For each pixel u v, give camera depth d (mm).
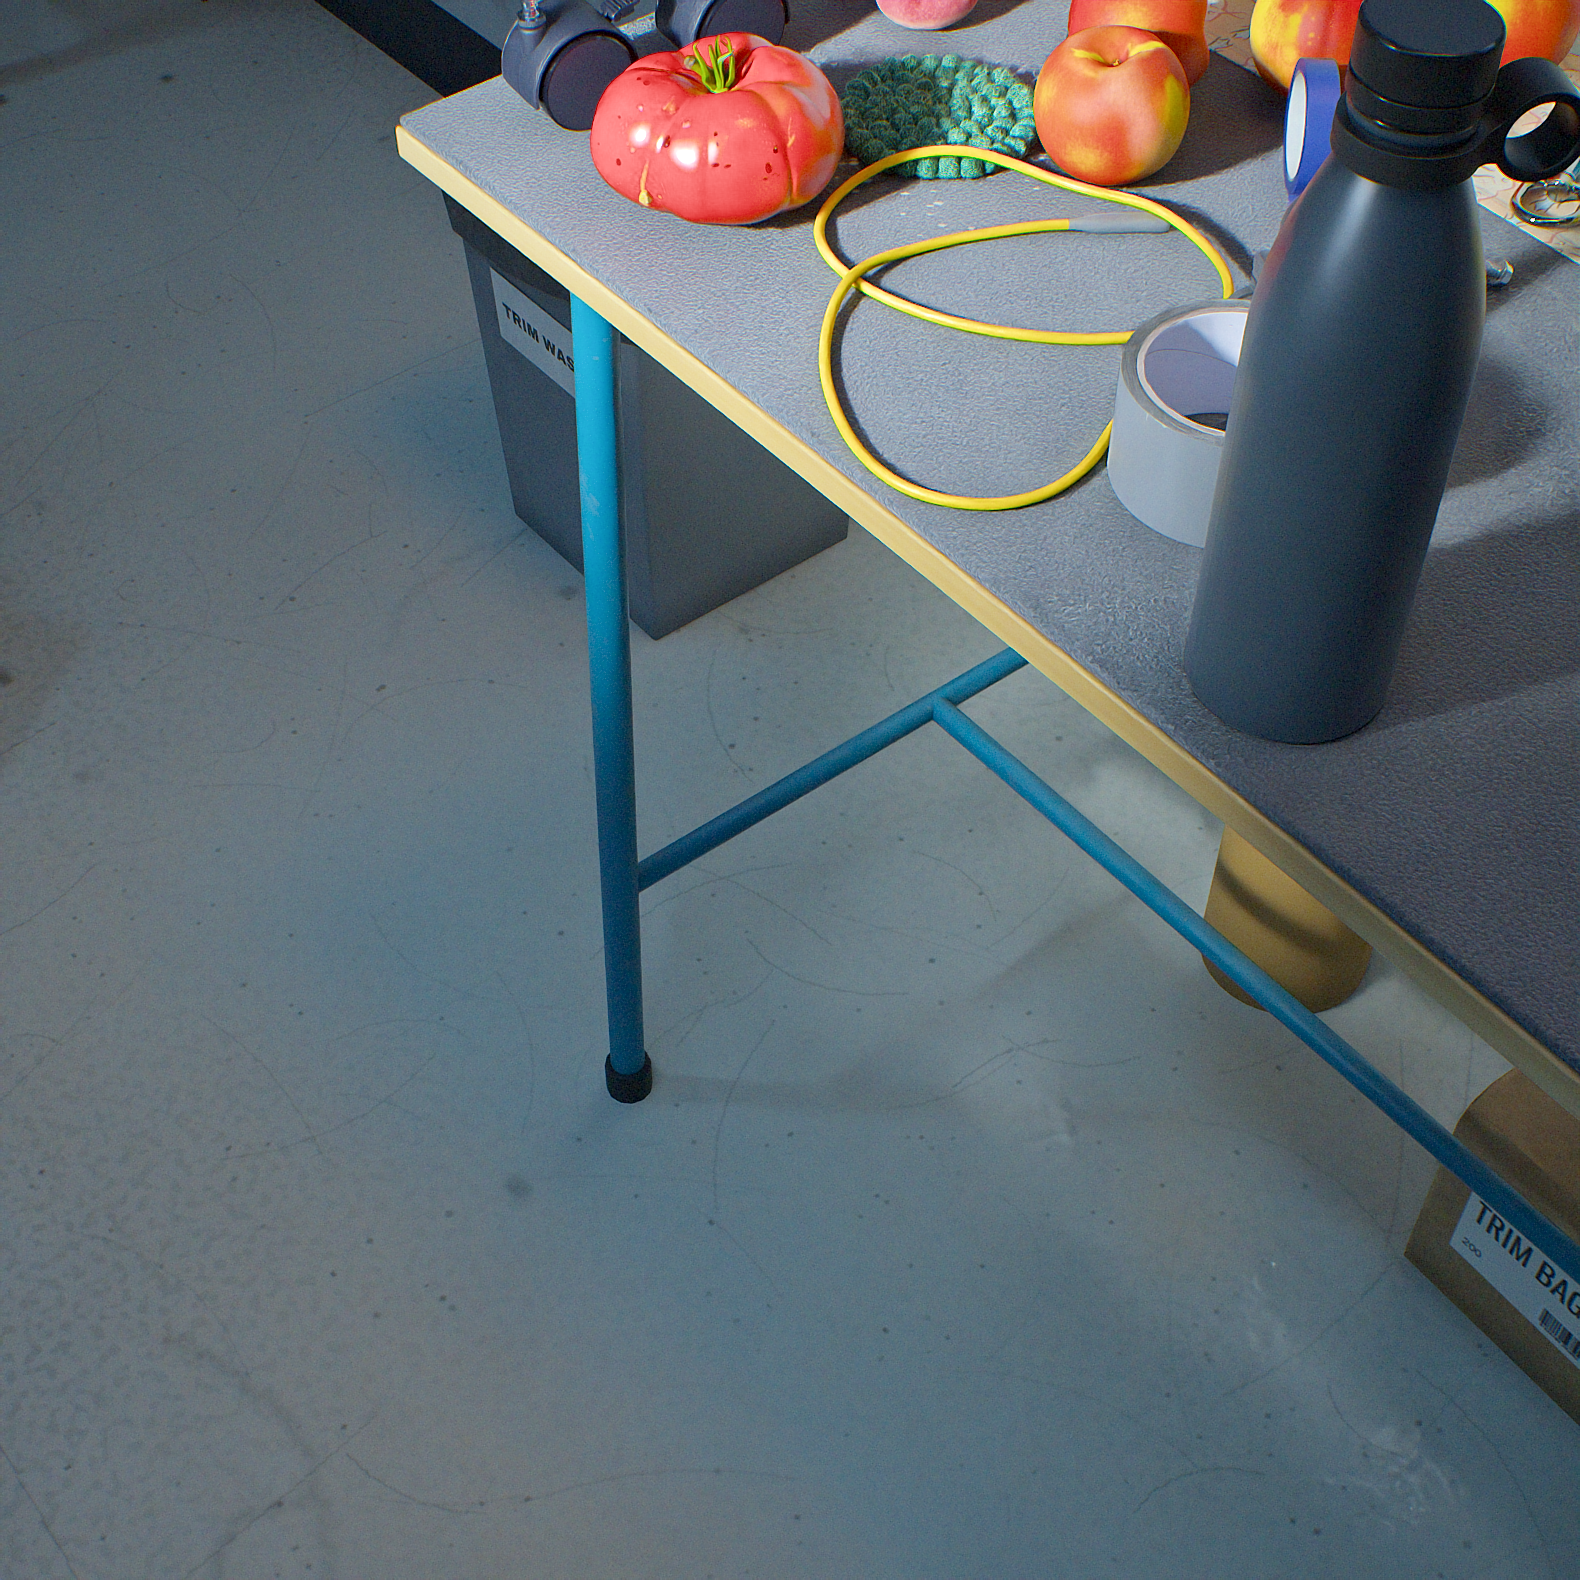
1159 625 929
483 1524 1521
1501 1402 1565
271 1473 1544
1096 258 1077
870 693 1969
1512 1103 1483
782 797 1596
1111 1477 1537
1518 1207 1390
